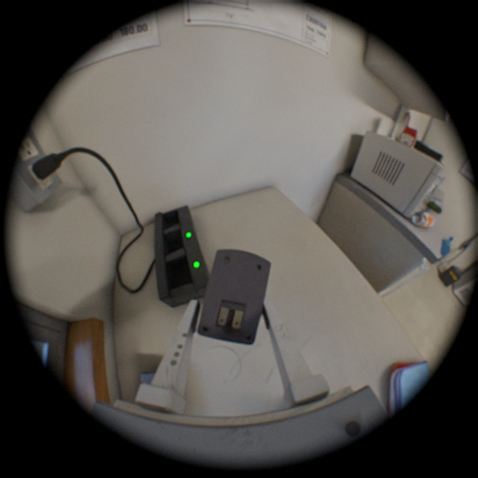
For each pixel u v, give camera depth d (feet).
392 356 0.440
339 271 0.911
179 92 0.704
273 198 1.521
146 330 0.668
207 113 0.903
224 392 0.467
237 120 1.034
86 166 0.699
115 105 0.558
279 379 0.505
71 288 0.467
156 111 0.732
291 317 0.738
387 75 0.772
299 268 0.958
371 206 1.672
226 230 1.225
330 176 2.079
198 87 0.728
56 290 0.364
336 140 1.578
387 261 1.585
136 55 0.395
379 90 1.091
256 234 1.185
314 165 1.767
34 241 0.299
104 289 0.754
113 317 0.720
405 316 2.523
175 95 0.709
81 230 0.678
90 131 0.570
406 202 1.219
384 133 1.837
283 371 0.198
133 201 1.117
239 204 1.461
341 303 0.752
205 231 1.225
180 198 1.343
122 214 1.134
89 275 0.651
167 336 0.660
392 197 1.402
